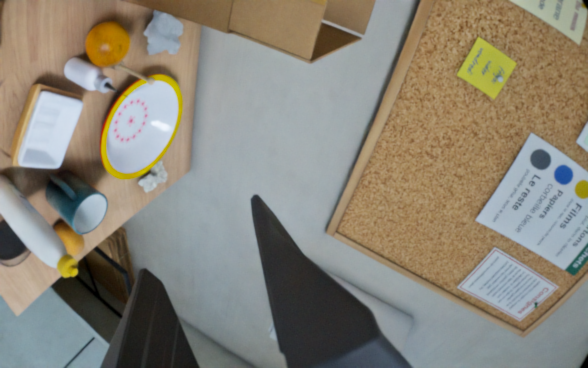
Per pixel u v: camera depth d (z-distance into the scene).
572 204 0.508
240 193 0.955
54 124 0.481
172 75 0.729
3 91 0.381
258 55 0.709
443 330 0.851
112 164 0.628
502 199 0.586
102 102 0.586
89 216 0.592
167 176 0.907
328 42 0.400
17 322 0.889
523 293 0.656
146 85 0.624
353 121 0.684
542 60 0.434
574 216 0.515
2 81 0.371
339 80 0.653
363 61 0.610
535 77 0.455
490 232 0.637
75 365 0.866
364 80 0.629
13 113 0.417
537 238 0.581
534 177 0.533
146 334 0.123
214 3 0.341
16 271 0.536
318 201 0.835
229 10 0.337
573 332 0.626
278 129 0.783
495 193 0.587
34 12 0.364
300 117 0.739
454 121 0.571
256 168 0.878
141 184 0.799
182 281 1.427
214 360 1.553
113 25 0.448
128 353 0.110
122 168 0.667
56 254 0.389
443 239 0.703
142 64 0.630
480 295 0.719
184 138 0.895
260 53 0.704
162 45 0.596
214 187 0.997
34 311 0.944
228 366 1.545
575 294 0.587
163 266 1.445
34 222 0.388
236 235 1.063
